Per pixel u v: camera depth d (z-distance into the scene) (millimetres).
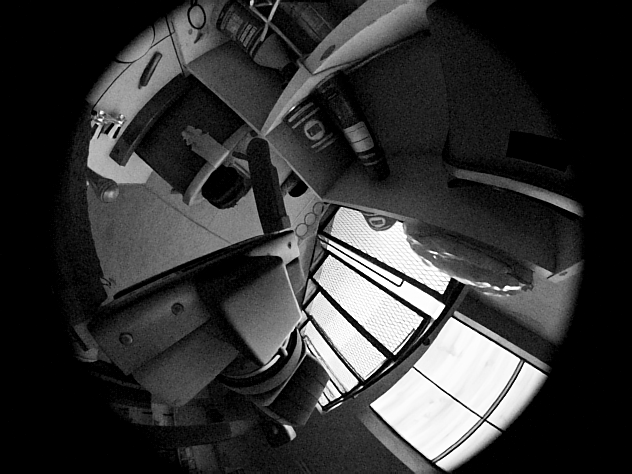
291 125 229
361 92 221
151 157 165
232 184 332
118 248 237
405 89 154
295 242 96
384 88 180
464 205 150
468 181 105
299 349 69
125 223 249
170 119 155
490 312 439
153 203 320
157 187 314
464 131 59
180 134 189
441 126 171
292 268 88
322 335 783
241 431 108
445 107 130
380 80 167
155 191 313
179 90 120
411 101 171
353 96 147
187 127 186
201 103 181
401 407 549
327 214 810
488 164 59
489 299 424
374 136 201
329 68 91
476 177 74
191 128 193
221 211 517
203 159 248
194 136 208
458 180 119
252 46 92
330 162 414
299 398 63
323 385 83
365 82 190
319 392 76
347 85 134
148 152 154
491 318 414
